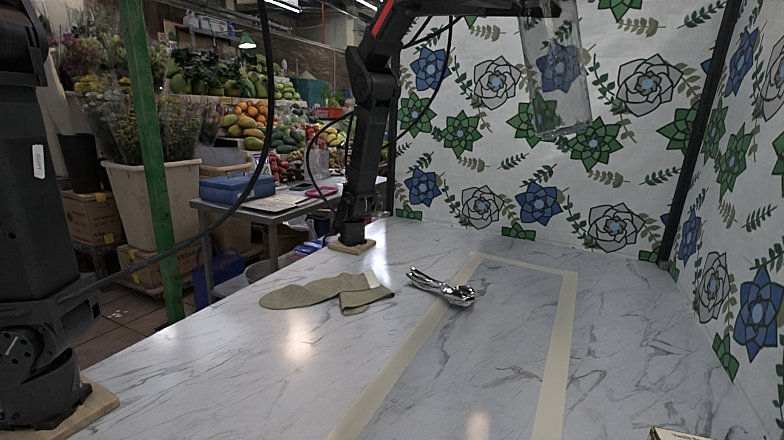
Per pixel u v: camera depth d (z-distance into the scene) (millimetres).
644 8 796
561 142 930
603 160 900
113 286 2283
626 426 421
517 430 408
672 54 795
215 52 3638
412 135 1099
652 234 894
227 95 3540
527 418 425
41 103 2059
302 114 4159
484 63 963
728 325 539
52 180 339
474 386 471
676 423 428
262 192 1774
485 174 1033
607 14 827
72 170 2056
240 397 435
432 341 558
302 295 649
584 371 508
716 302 590
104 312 2007
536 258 899
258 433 389
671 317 659
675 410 448
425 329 587
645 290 759
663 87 815
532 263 868
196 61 3259
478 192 1054
